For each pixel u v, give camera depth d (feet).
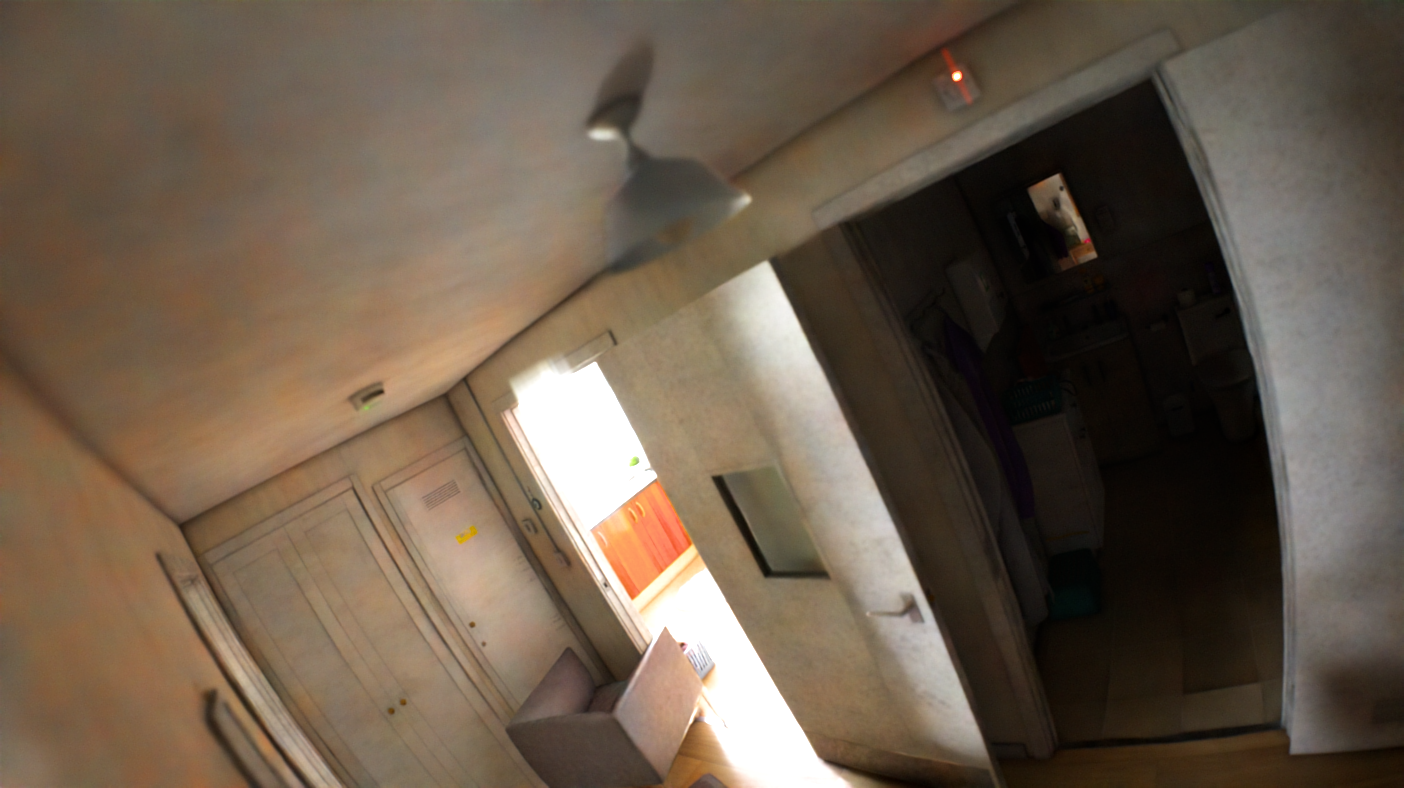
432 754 7.860
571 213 3.785
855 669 5.943
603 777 7.331
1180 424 9.311
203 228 1.464
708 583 15.487
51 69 0.597
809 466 5.170
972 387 6.984
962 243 9.983
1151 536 7.717
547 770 7.667
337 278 2.574
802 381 4.822
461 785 7.962
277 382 3.525
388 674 7.889
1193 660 5.183
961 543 5.137
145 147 0.985
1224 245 3.111
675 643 8.998
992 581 5.066
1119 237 9.719
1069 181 9.944
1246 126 2.460
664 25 1.937
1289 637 3.423
